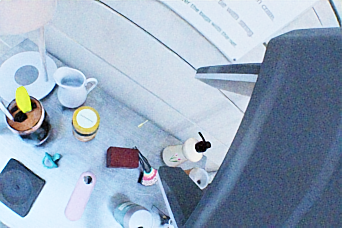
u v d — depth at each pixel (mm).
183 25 252
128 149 358
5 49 465
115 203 324
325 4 125
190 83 356
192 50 288
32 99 224
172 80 366
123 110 454
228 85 73
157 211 372
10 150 228
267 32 204
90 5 255
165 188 84
